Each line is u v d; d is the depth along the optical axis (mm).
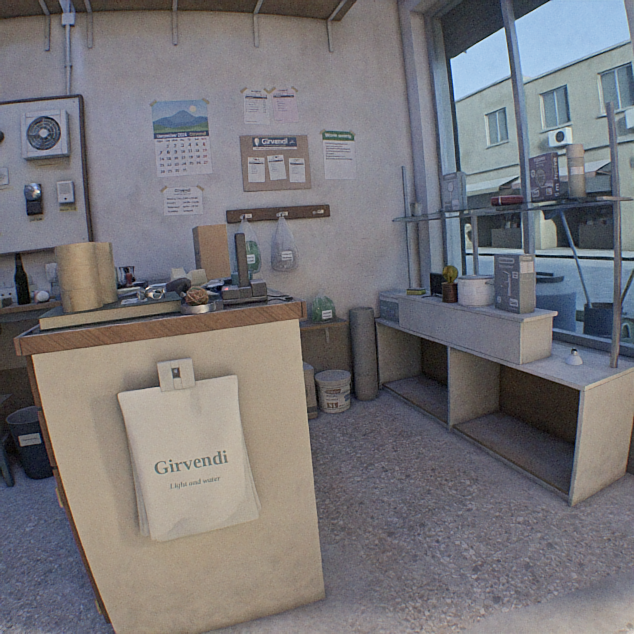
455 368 1952
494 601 960
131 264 2130
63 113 1808
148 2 1905
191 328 852
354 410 2384
